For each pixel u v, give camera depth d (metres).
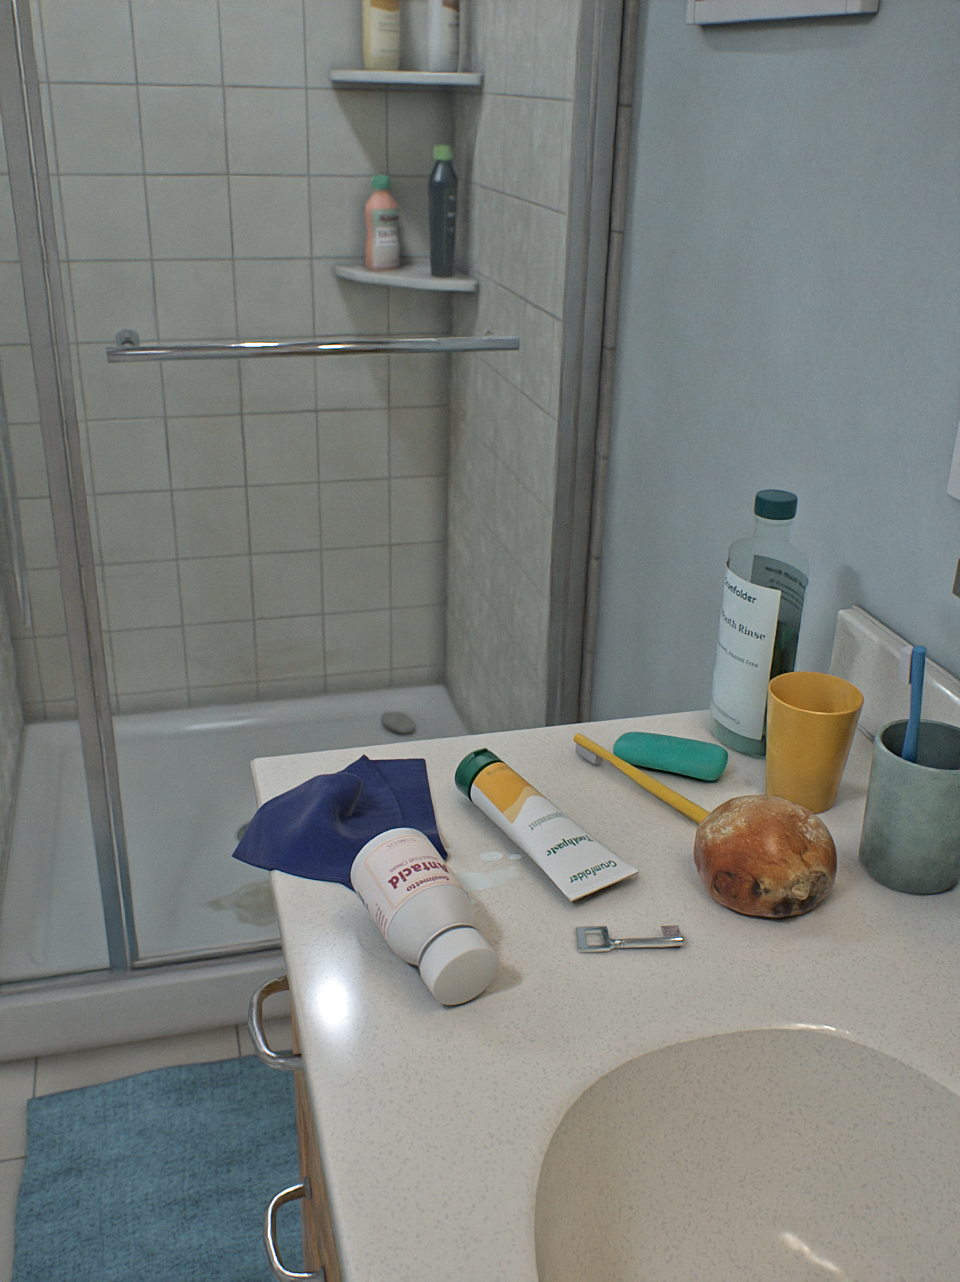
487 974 0.770
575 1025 0.759
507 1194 0.644
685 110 1.404
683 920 0.856
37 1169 1.705
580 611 1.861
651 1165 0.763
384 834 0.824
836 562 1.173
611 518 1.748
